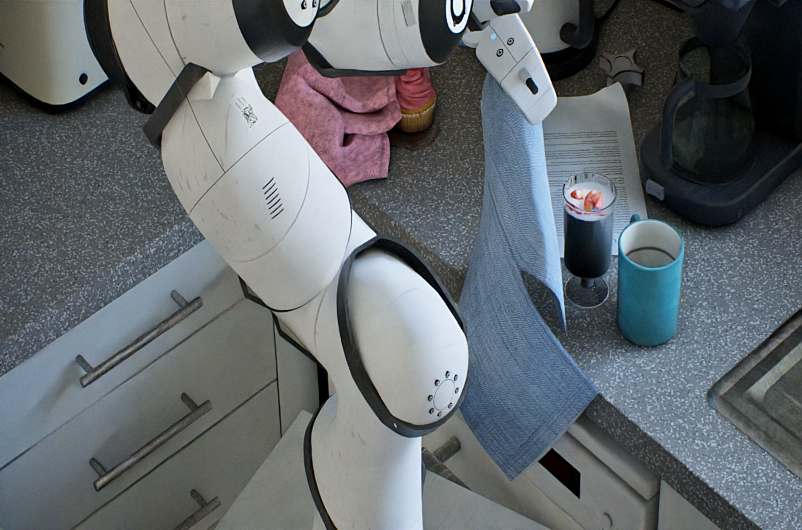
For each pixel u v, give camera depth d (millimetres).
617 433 2317
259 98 1648
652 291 2325
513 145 2234
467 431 2626
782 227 2517
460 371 1784
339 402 1839
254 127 1624
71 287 2478
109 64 1651
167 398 2719
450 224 2540
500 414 2349
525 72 2065
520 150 2233
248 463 2892
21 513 2597
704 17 2419
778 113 2579
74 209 2585
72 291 2473
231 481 2879
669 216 2538
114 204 2590
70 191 2612
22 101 2756
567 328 2398
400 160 2635
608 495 2409
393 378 1756
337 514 1918
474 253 2373
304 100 2629
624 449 2390
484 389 2345
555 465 2477
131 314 2611
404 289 1785
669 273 2318
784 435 2257
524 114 2094
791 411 2294
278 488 2198
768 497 2195
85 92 2730
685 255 2485
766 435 2257
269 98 2740
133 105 1660
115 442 2677
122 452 2694
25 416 2540
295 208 1668
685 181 2525
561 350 2302
